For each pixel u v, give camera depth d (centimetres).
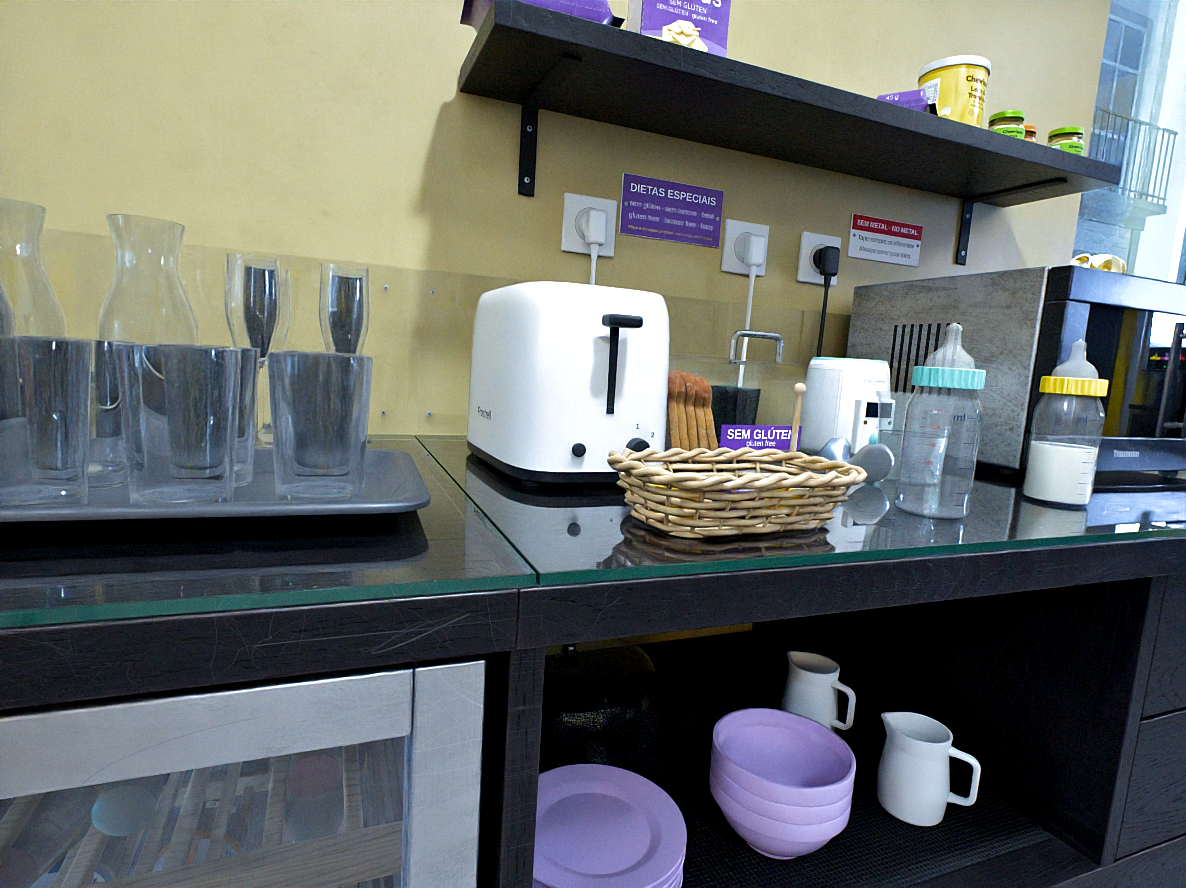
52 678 28.7
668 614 40.4
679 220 103.1
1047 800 70.9
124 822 39.9
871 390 89.9
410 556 41.0
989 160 102.2
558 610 37.5
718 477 43.5
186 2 76.0
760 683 99.8
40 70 72.0
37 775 30.5
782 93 83.5
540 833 59.3
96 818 39.4
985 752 77.6
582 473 60.6
